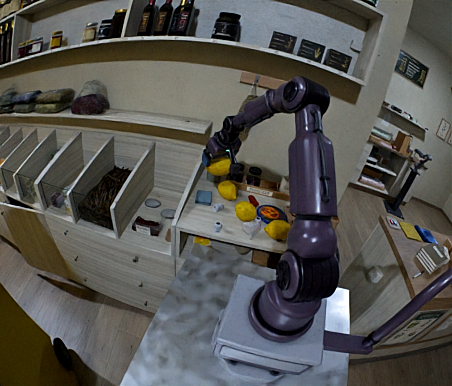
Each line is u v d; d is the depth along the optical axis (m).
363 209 3.260
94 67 0.829
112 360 1.002
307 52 0.710
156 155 1.138
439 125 3.252
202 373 0.441
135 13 0.603
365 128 1.016
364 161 3.383
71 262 1.083
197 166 1.042
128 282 1.102
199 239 1.034
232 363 0.443
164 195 1.220
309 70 0.879
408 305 0.323
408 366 1.350
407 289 0.898
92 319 1.160
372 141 3.148
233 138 0.668
